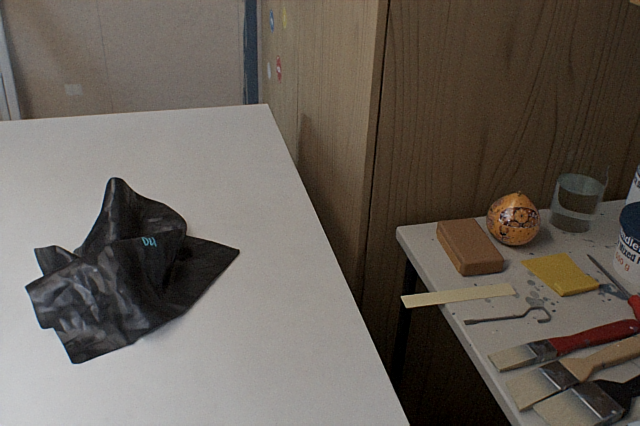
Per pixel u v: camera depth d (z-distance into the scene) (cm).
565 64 93.3
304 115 129.2
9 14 152.5
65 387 63.7
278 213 92.5
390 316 112.8
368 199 97.6
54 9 154.5
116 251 71.5
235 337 70.7
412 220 102.0
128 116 119.1
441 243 94.7
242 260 82.7
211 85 175.3
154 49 166.0
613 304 84.8
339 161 107.0
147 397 63.1
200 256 82.1
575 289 85.5
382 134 91.8
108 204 77.1
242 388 64.5
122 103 171.6
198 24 165.4
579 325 81.0
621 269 89.6
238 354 68.5
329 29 104.1
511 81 92.5
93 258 70.4
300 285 78.8
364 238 101.6
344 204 106.9
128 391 63.6
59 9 154.8
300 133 134.8
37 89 163.8
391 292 109.6
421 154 95.5
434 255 92.8
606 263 92.6
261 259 83.0
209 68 172.6
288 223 90.4
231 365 67.1
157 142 110.4
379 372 67.0
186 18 163.8
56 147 107.5
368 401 63.7
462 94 91.6
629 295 84.1
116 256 71.2
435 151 95.8
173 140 111.3
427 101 90.7
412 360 120.9
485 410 136.2
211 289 77.5
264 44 166.2
